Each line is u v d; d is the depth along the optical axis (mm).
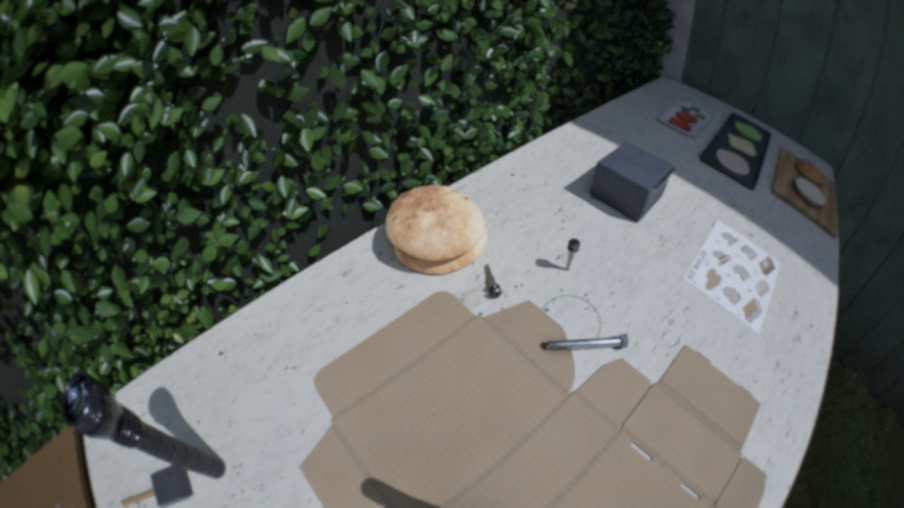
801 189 551
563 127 805
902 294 479
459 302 472
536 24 614
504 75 661
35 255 234
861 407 615
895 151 417
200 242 460
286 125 464
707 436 294
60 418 290
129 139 277
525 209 601
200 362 414
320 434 350
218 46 317
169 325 475
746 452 265
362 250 558
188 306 491
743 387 324
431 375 399
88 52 211
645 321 425
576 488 287
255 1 336
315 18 380
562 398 364
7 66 99
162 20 242
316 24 385
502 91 716
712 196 597
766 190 603
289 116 442
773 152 722
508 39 654
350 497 294
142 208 366
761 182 624
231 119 398
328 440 342
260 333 452
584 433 330
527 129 812
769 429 274
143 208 352
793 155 686
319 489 299
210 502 269
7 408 190
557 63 797
